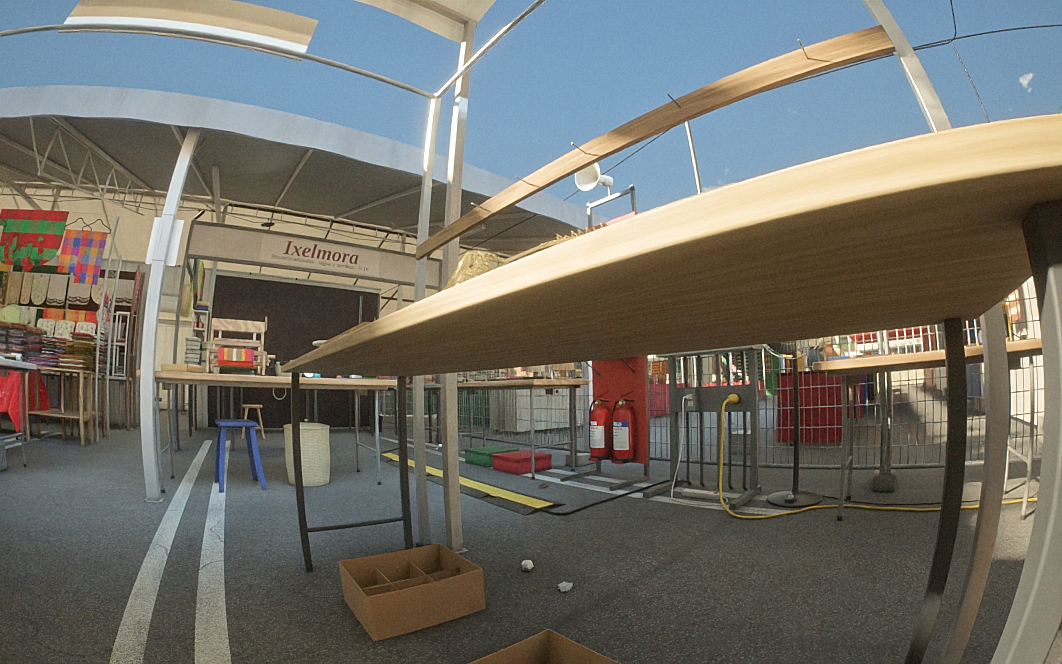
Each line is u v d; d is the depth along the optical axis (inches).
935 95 14.80
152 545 39.33
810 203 5.10
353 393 269.70
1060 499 2.30
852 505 61.83
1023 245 4.42
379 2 58.83
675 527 68.53
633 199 119.44
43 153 64.72
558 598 44.65
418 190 150.35
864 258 6.89
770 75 23.52
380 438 215.03
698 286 9.79
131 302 158.68
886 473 66.26
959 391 13.17
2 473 31.18
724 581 44.62
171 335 327.02
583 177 124.19
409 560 46.94
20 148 47.08
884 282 8.57
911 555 36.52
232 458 119.77
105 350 141.19
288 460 95.21
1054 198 2.50
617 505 86.35
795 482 74.45
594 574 51.40
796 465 74.82
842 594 33.88
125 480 65.37
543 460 130.79
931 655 17.33
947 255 5.96
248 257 144.84
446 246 65.29
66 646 10.57
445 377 62.58
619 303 11.82
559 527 72.95
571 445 129.42
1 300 83.14
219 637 25.42
